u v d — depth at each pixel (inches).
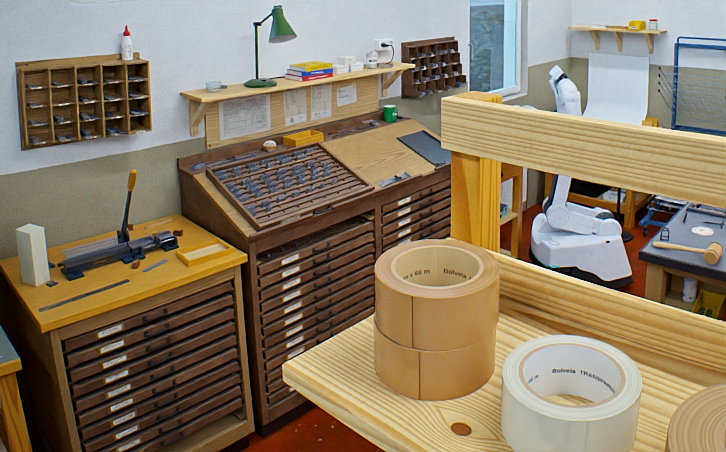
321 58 129.40
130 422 73.47
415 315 18.08
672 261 89.68
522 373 16.79
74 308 68.76
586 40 217.15
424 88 149.55
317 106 128.00
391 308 18.55
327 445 90.97
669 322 20.17
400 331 18.32
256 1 116.16
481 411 17.54
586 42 217.17
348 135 127.68
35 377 76.10
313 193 103.57
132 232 93.41
